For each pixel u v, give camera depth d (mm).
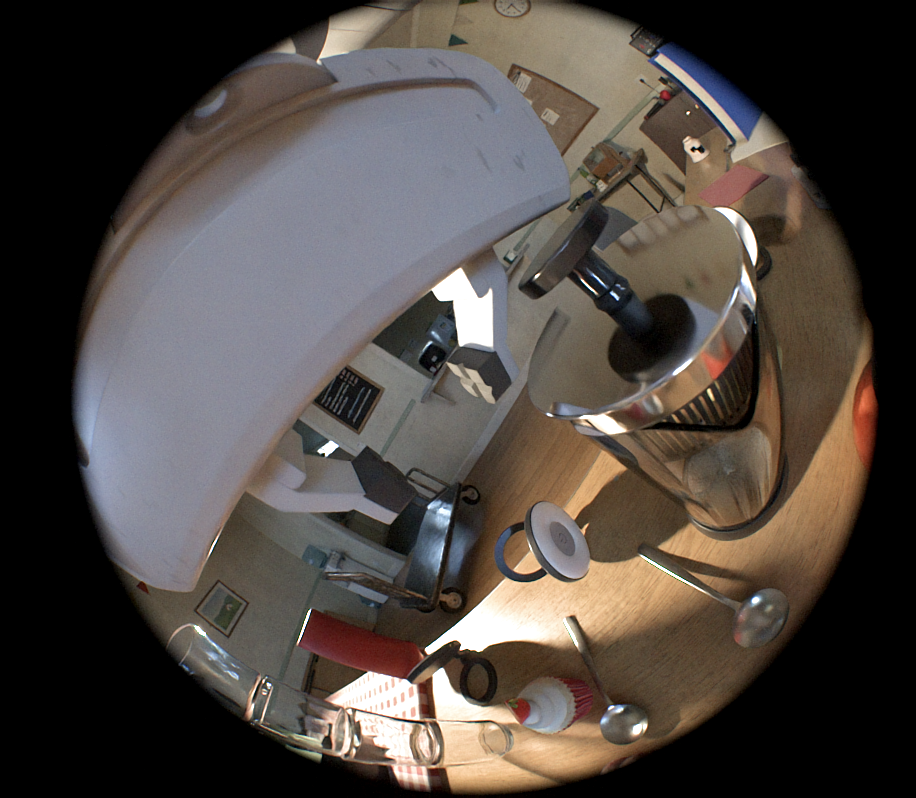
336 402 2333
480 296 64
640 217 1736
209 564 1097
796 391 77
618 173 1181
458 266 50
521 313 2642
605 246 782
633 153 1040
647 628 100
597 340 68
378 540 4071
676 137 548
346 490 55
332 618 216
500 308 70
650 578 135
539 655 154
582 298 96
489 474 2204
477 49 549
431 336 5766
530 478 1608
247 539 1897
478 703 126
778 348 81
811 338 62
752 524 72
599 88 634
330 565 2130
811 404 58
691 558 114
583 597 178
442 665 193
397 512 66
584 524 250
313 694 601
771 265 110
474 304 73
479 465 2537
